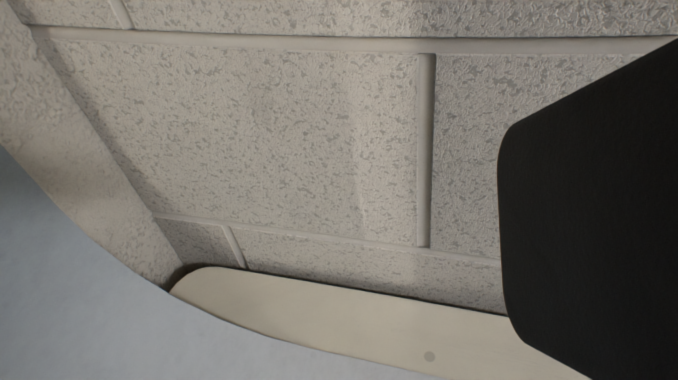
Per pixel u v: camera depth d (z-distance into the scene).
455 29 0.259
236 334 0.428
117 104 0.381
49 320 0.346
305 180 0.388
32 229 0.335
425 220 0.389
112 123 0.401
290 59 0.303
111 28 0.326
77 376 0.354
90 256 0.376
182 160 0.413
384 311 0.444
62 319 0.353
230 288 0.484
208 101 0.351
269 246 0.480
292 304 0.462
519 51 0.261
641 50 0.246
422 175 0.352
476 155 0.320
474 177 0.335
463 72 0.277
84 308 0.366
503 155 0.050
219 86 0.337
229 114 0.355
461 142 0.315
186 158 0.409
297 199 0.410
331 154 0.357
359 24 0.272
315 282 0.509
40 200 0.338
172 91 0.354
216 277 0.497
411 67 0.284
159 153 0.414
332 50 0.291
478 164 0.326
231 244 0.500
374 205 0.388
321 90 0.315
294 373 0.411
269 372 0.412
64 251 0.357
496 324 0.422
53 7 0.326
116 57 0.344
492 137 0.306
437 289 0.454
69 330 0.356
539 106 0.281
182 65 0.332
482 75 0.276
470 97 0.288
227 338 0.424
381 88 0.301
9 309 0.323
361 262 0.456
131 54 0.338
